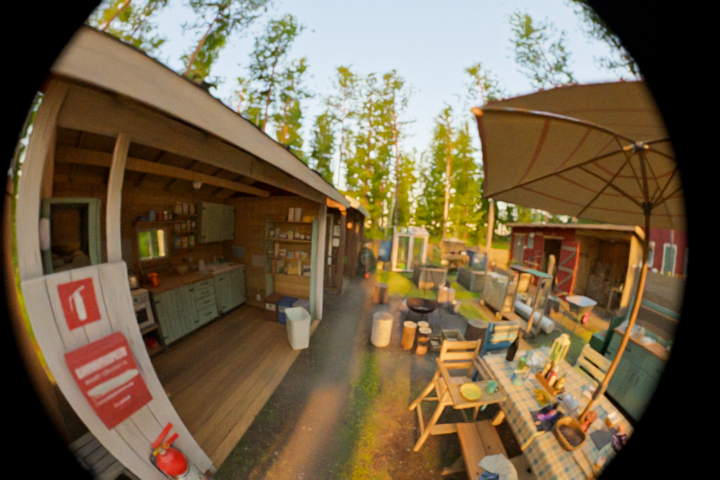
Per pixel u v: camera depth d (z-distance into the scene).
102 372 0.212
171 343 1.852
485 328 2.342
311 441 1.107
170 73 0.246
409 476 0.746
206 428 0.955
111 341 0.296
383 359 2.356
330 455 0.982
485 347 1.571
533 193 1.018
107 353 0.257
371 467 0.869
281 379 1.850
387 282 6.090
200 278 2.424
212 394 1.369
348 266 6.133
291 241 3.339
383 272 7.456
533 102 0.243
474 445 0.658
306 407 1.494
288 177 1.858
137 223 1.620
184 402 1.126
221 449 0.810
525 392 0.736
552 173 0.747
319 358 2.324
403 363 2.256
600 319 1.985
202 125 0.448
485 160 0.599
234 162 1.074
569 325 2.329
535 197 1.050
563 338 0.879
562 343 0.860
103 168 1.021
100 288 0.310
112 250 0.391
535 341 2.218
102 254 1.203
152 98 0.248
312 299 3.204
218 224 3.083
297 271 3.214
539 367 0.915
